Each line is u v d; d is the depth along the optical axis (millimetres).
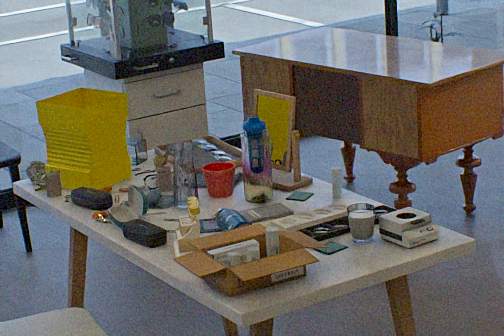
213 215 4075
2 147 6164
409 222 3803
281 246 3733
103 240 4081
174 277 3715
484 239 5902
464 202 6390
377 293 5403
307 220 4016
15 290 5695
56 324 4189
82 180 4469
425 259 3735
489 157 7046
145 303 5464
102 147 4473
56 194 4460
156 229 3956
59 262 5981
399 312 3933
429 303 5272
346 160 6728
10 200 6755
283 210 4146
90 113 4401
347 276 3622
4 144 6198
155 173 4640
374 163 7079
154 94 6110
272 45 6432
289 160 4367
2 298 5619
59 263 5969
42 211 6683
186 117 6230
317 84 6028
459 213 6247
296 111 6178
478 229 6027
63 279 5780
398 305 3925
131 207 4213
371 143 5858
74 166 4488
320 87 6018
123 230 4025
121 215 4225
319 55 6155
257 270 3499
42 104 4477
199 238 3740
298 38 6548
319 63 5999
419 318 5142
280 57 6169
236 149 4761
